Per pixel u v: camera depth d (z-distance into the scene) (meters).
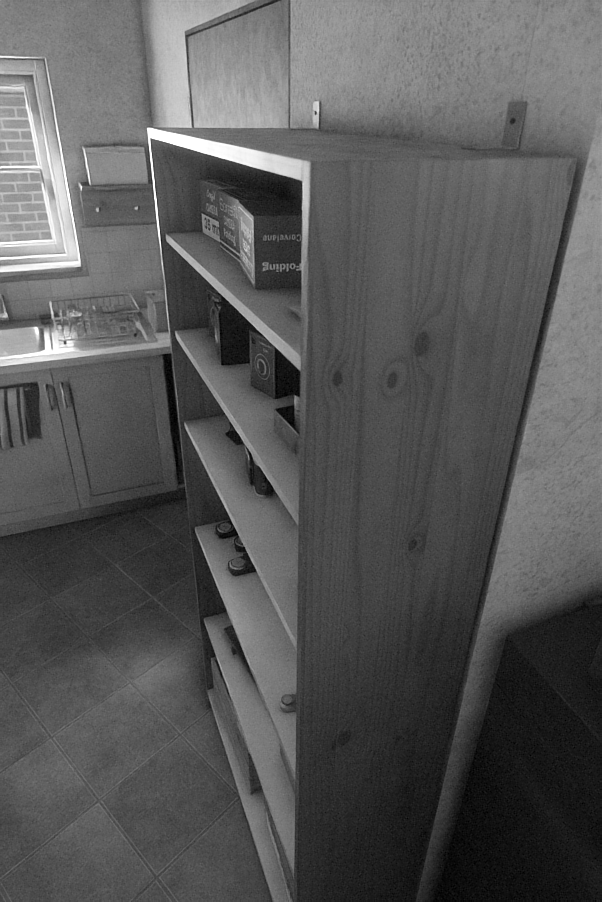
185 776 1.880
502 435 0.781
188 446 1.559
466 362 0.698
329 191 0.539
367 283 0.598
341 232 0.562
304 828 1.079
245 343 1.204
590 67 0.605
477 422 0.752
